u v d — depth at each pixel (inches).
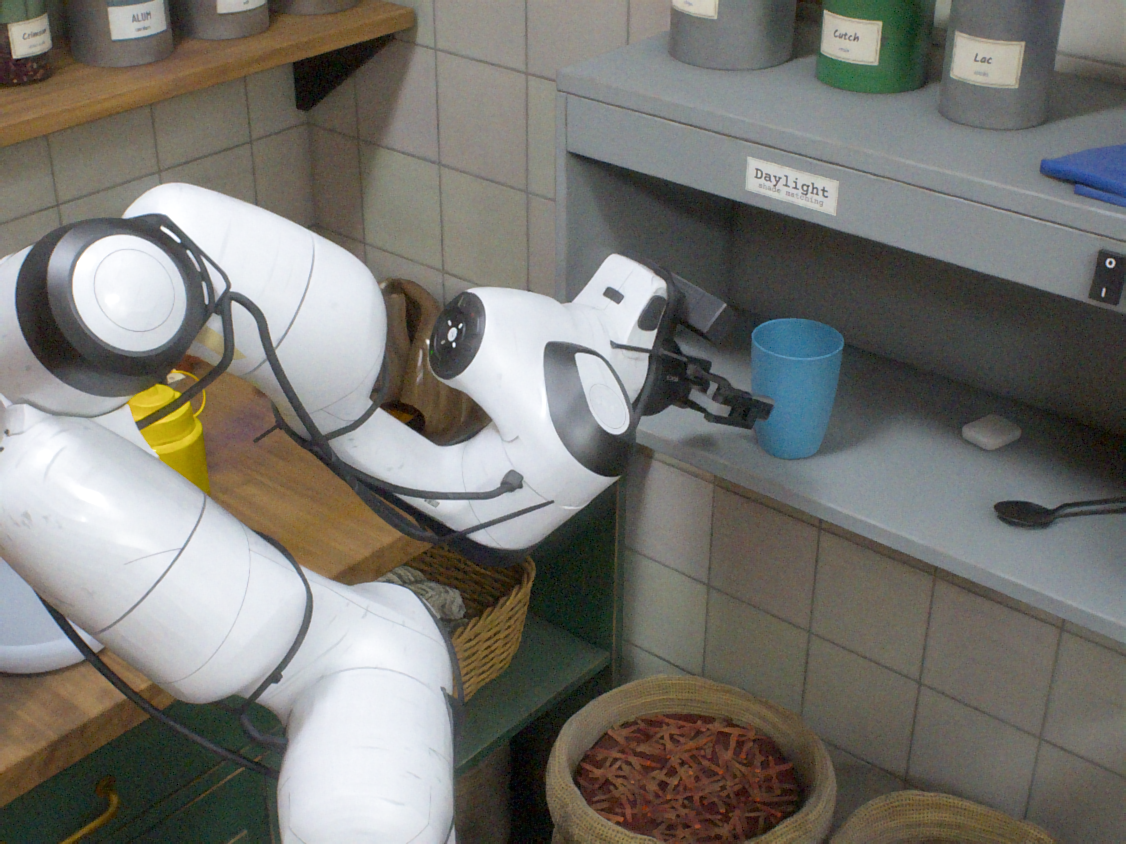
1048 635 67.57
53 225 76.21
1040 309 61.44
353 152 85.01
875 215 51.20
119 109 66.25
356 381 42.62
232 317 40.19
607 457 46.37
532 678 81.49
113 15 67.69
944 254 50.09
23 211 74.70
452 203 81.50
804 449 59.28
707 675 82.35
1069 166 47.55
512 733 78.49
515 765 92.90
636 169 56.96
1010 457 59.91
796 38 61.29
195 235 39.56
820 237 66.84
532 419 46.28
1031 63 51.19
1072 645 66.97
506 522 47.86
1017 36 50.67
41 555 36.46
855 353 67.32
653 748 74.48
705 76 57.05
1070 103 54.62
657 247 65.55
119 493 36.77
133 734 58.17
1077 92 55.67
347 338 41.72
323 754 38.45
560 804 69.84
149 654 37.82
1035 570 53.46
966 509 56.74
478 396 46.97
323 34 73.54
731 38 57.12
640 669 85.62
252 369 41.55
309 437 44.92
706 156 54.71
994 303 62.64
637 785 72.01
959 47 51.78
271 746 40.17
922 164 49.45
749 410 53.93
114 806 56.72
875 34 54.40
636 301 50.43
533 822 93.08
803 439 58.91
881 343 66.84
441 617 80.91
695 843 69.12
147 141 78.84
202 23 72.12
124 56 68.62
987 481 58.40
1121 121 53.01
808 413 58.21
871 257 65.56
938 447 60.52
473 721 78.56
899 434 61.37
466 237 81.77
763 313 70.33
